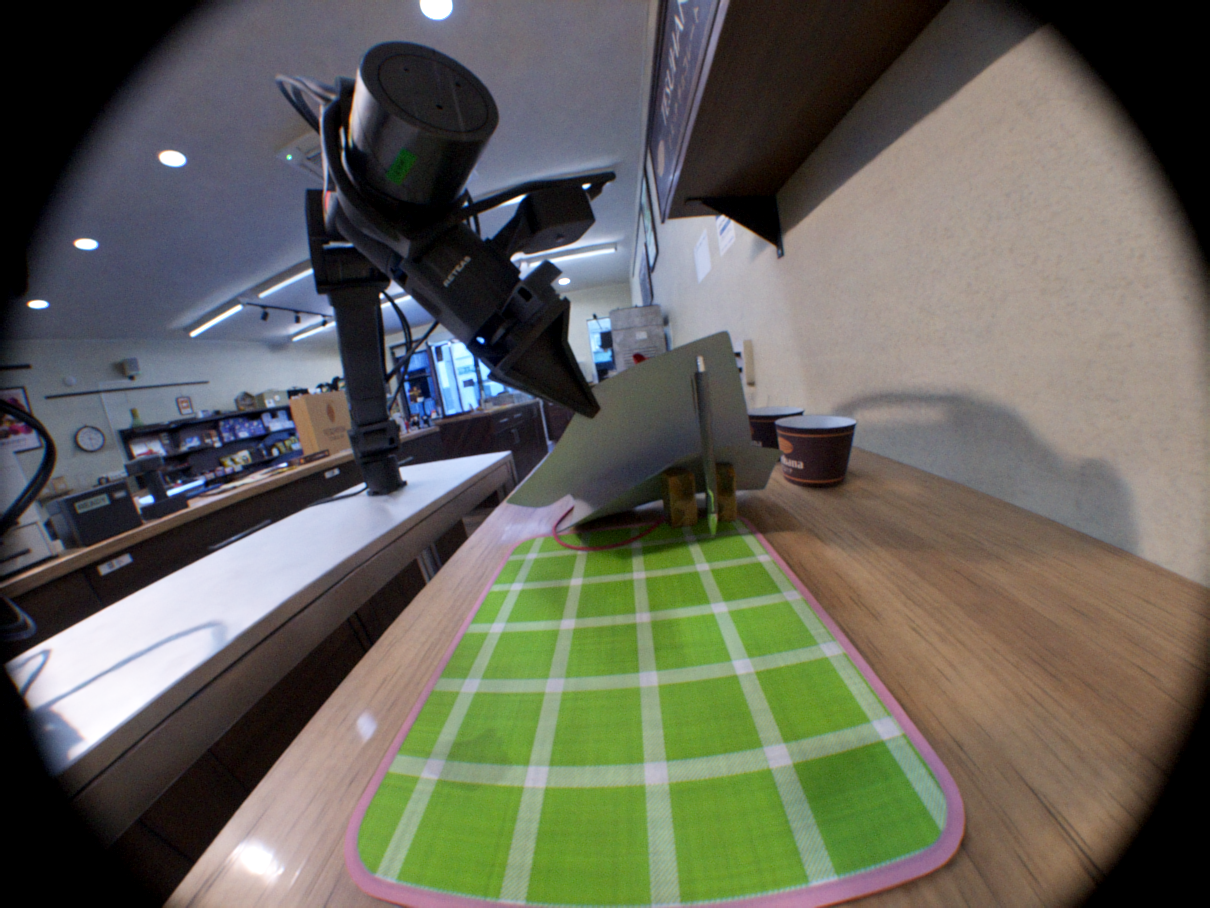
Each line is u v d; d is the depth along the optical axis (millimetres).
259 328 3488
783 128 348
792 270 568
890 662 129
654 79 1128
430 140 99
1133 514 126
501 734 126
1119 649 83
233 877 60
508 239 191
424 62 91
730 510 291
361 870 71
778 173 467
